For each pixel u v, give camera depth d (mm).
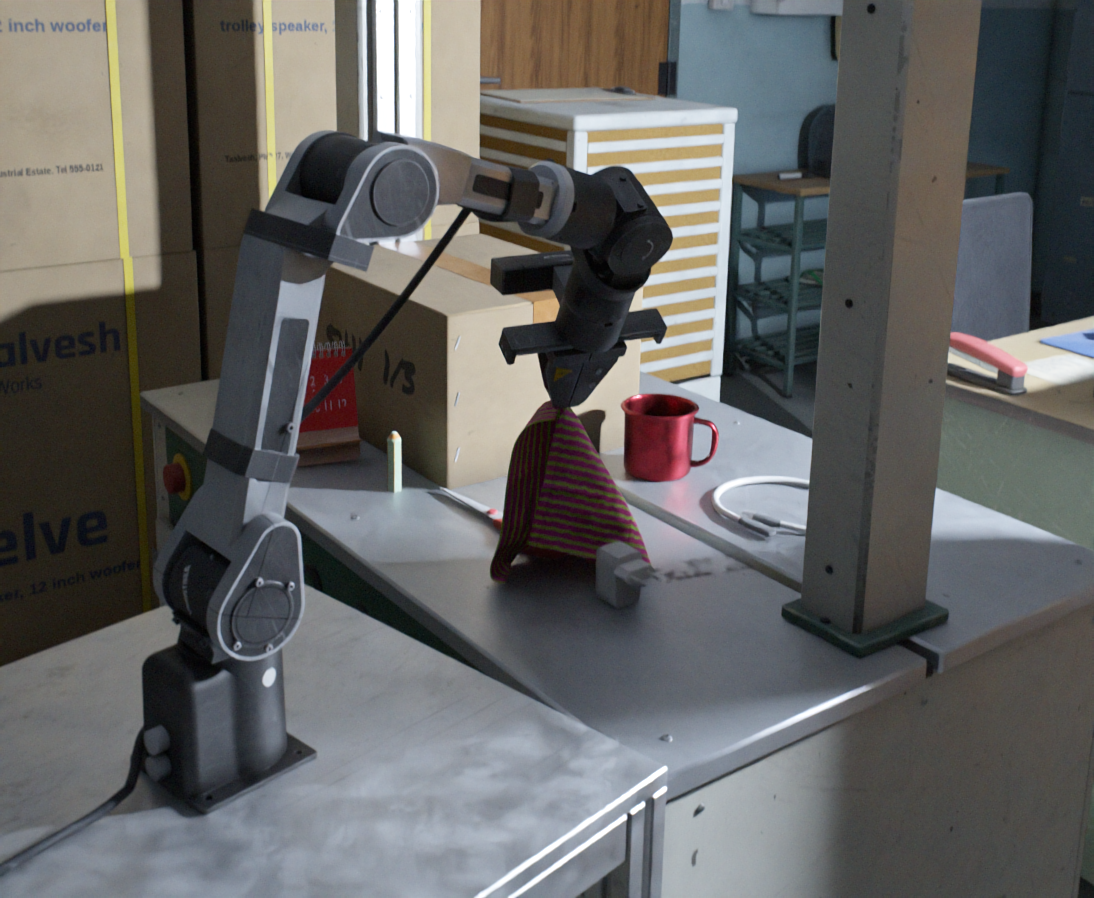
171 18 1821
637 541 1276
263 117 1934
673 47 4071
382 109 1746
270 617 857
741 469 1555
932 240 1099
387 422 1552
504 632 1157
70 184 1782
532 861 817
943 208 1100
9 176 1731
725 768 996
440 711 975
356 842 827
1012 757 1275
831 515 1153
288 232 836
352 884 789
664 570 1287
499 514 1384
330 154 881
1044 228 5415
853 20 1066
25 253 1763
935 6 1041
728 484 1488
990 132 5155
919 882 1216
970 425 1933
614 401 1588
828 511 1155
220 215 1924
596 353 1162
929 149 1073
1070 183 4775
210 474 875
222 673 860
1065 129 4764
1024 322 2808
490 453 1488
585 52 3873
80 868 795
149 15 1802
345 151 875
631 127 2507
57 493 1857
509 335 1132
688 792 988
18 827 830
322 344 1666
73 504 1875
